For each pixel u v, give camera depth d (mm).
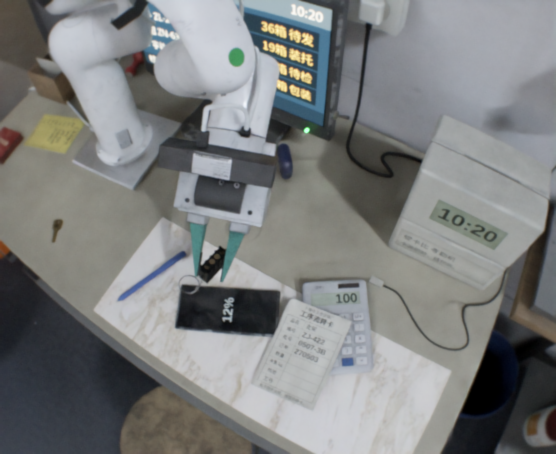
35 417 1230
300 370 594
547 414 919
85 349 1363
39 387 1286
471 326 628
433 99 695
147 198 761
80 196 769
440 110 705
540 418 931
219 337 633
